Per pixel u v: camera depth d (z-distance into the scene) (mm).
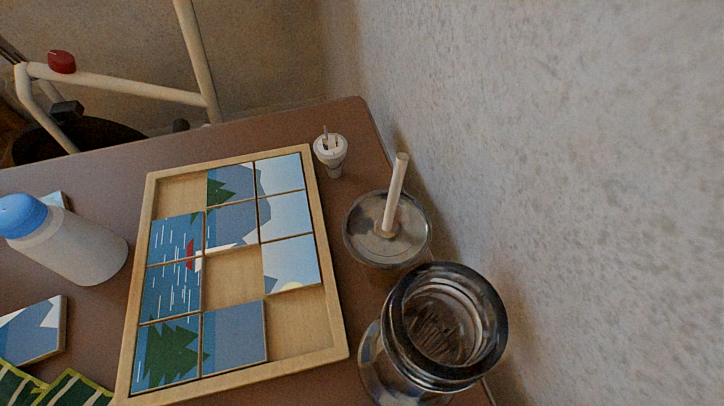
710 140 121
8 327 315
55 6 953
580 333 216
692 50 119
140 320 311
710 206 126
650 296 160
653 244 152
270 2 1104
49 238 284
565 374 243
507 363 335
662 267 151
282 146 442
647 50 134
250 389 291
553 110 191
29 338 309
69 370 284
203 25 1104
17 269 356
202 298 325
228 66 1246
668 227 143
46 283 347
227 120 1435
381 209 277
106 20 1016
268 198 381
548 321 247
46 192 410
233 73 1275
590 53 159
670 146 134
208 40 1149
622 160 157
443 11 284
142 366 290
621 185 160
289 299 328
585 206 185
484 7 228
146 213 374
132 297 323
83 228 313
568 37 169
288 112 477
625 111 149
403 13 370
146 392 285
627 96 147
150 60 1150
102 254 331
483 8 230
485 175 284
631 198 157
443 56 304
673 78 127
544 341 259
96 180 418
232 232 359
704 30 114
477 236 329
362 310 326
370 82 599
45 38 1010
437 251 465
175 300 321
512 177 246
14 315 321
